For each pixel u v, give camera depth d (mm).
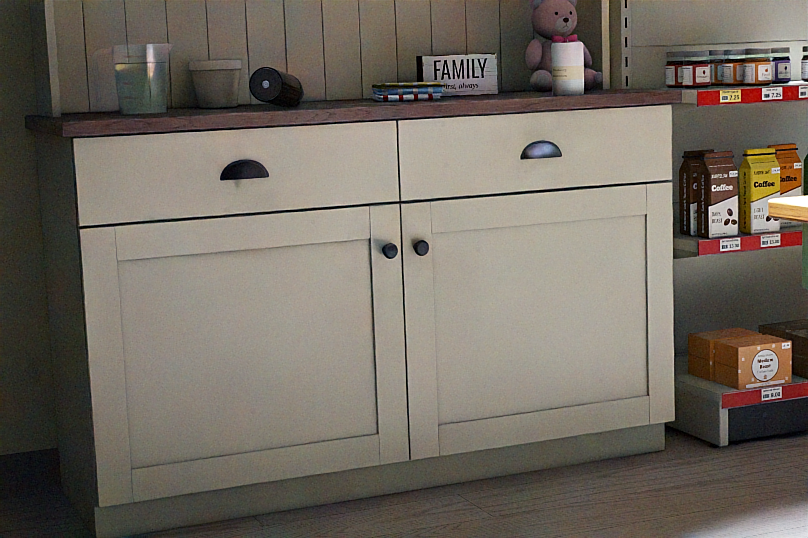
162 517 3117
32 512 3285
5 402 3379
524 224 3310
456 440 3311
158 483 3054
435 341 3269
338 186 3127
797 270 4132
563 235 3361
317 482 3245
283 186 3079
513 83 3753
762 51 3603
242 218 3054
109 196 2941
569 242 3370
